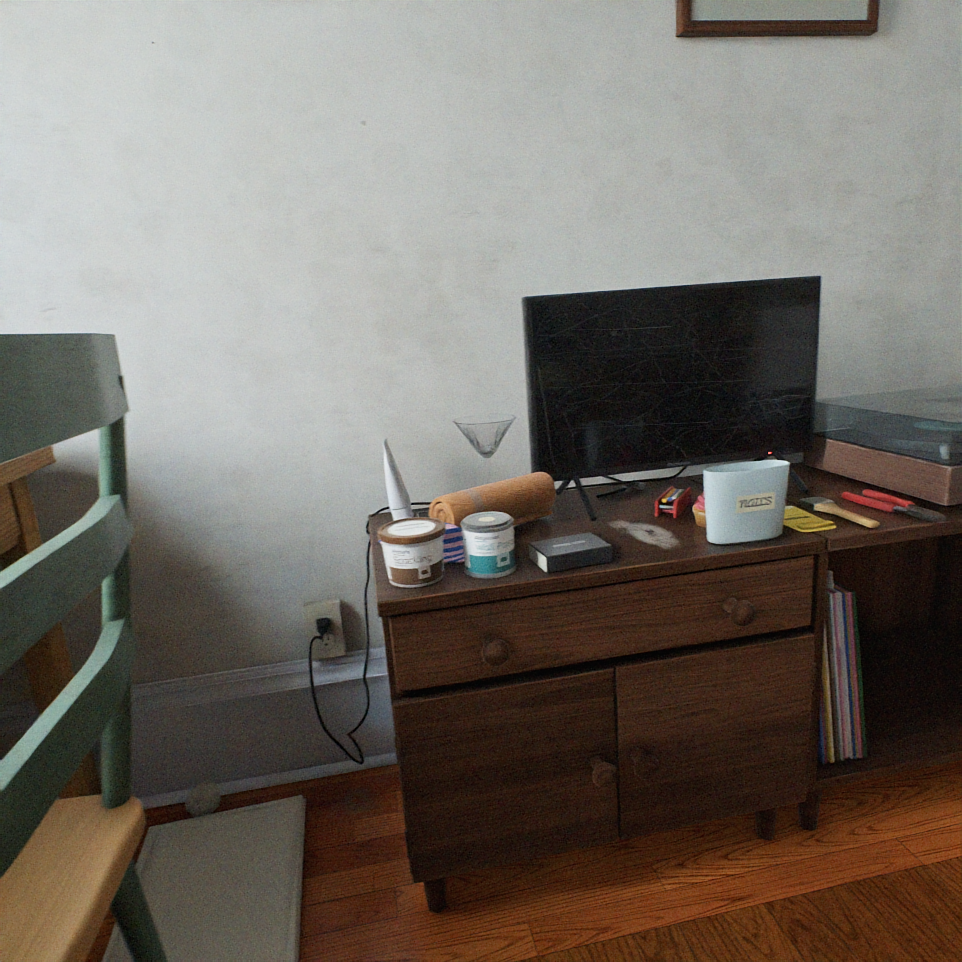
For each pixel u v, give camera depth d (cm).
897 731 117.3
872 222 133.1
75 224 108.0
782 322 116.3
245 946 95.1
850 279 135.0
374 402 123.1
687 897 100.9
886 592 149.4
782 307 115.7
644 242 125.6
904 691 128.8
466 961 93.5
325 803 127.1
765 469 91.8
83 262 109.4
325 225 114.9
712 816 101.9
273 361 118.3
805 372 119.3
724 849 109.3
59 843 60.4
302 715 132.3
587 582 88.6
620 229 124.3
